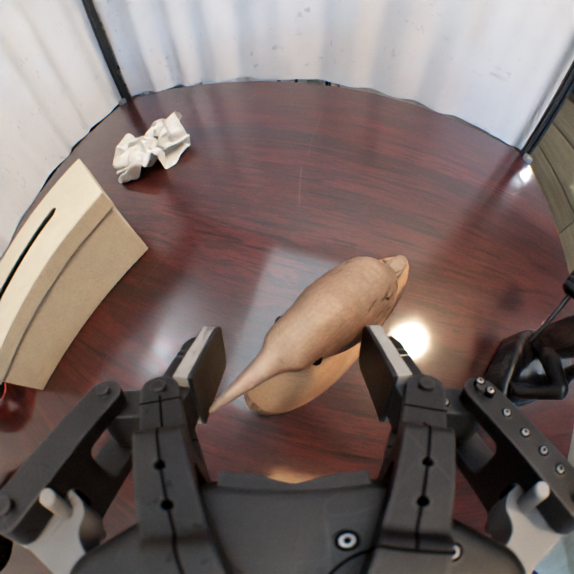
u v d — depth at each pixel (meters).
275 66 0.402
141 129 0.378
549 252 0.250
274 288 0.232
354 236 0.254
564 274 0.235
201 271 0.241
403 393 0.067
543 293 0.224
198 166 0.306
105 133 0.402
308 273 0.238
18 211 0.302
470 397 0.055
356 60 0.350
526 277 0.234
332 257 0.244
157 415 0.050
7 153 0.204
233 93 0.410
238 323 0.219
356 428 0.182
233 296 0.230
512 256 0.246
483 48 0.211
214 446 0.176
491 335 0.208
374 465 0.168
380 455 0.171
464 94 0.331
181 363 0.074
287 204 0.272
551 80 0.169
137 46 0.326
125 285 0.236
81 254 0.176
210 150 0.321
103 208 0.171
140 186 0.299
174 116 0.284
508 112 0.301
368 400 0.191
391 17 0.237
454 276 0.235
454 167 0.308
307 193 0.278
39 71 0.170
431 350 0.206
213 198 0.279
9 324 0.118
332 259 0.243
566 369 0.132
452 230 0.259
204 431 0.181
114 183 0.309
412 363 0.081
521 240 0.257
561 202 1.195
